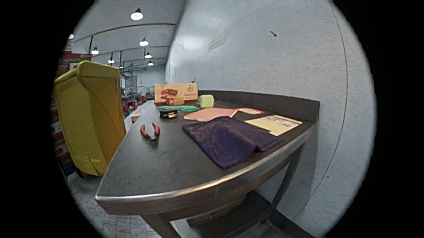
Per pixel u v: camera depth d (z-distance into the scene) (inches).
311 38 11.72
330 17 6.21
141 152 7.64
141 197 3.71
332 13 5.35
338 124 10.26
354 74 6.33
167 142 9.76
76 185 17.05
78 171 21.64
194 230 16.46
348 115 8.42
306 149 16.20
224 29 35.39
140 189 4.16
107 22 75.50
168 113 17.57
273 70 21.79
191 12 70.80
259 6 19.09
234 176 5.88
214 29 41.90
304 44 13.50
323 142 12.92
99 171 26.03
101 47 135.42
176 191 4.55
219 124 12.30
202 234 15.51
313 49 12.20
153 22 127.80
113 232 10.81
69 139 19.06
